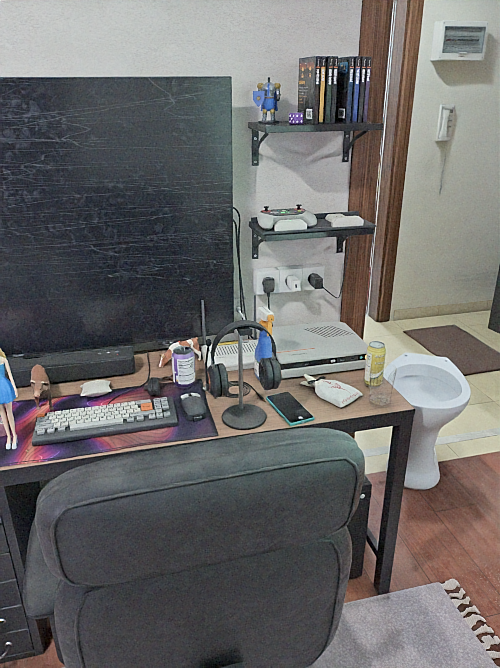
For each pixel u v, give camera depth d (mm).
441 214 3635
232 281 1747
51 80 1387
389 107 3360
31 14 1411
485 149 3524
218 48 1548
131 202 1565
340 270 1923
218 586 817
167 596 799
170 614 815
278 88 1548
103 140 1477
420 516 2111
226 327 1344
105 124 1461
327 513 798
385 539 1682
